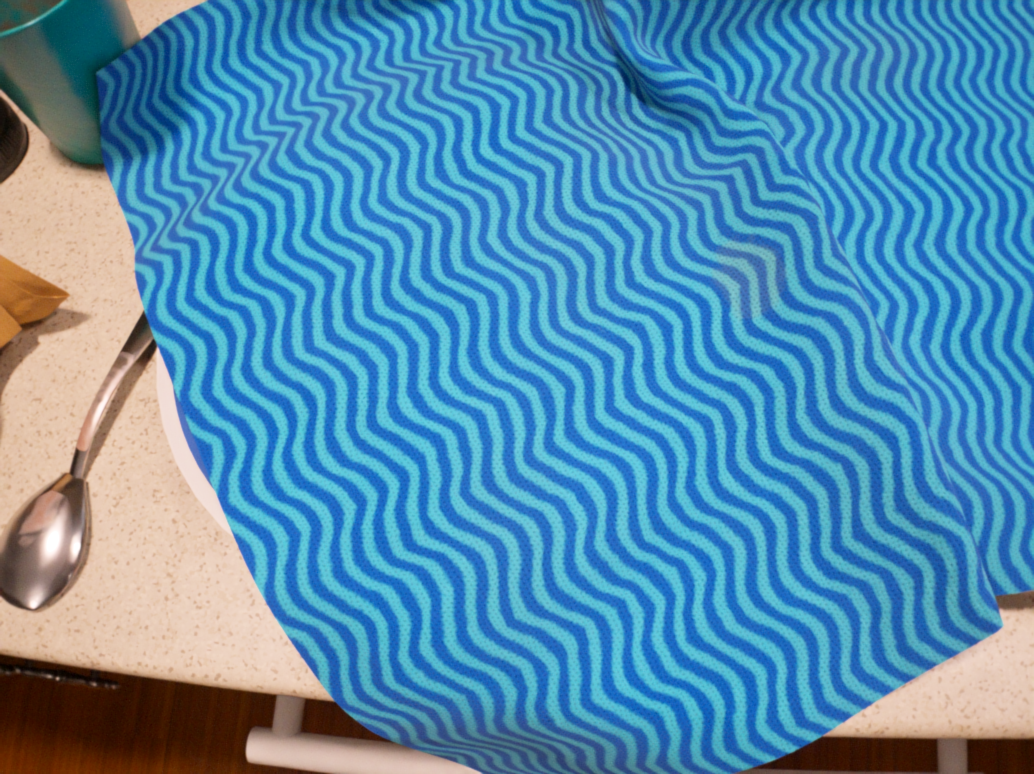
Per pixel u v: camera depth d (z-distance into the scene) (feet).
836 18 1.164
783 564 0.955
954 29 1.168
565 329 1.050
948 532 0.875
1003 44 1.164
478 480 0.977
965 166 1.085
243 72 1.265
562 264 1.084
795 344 0.980
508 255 1.082
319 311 1.052
